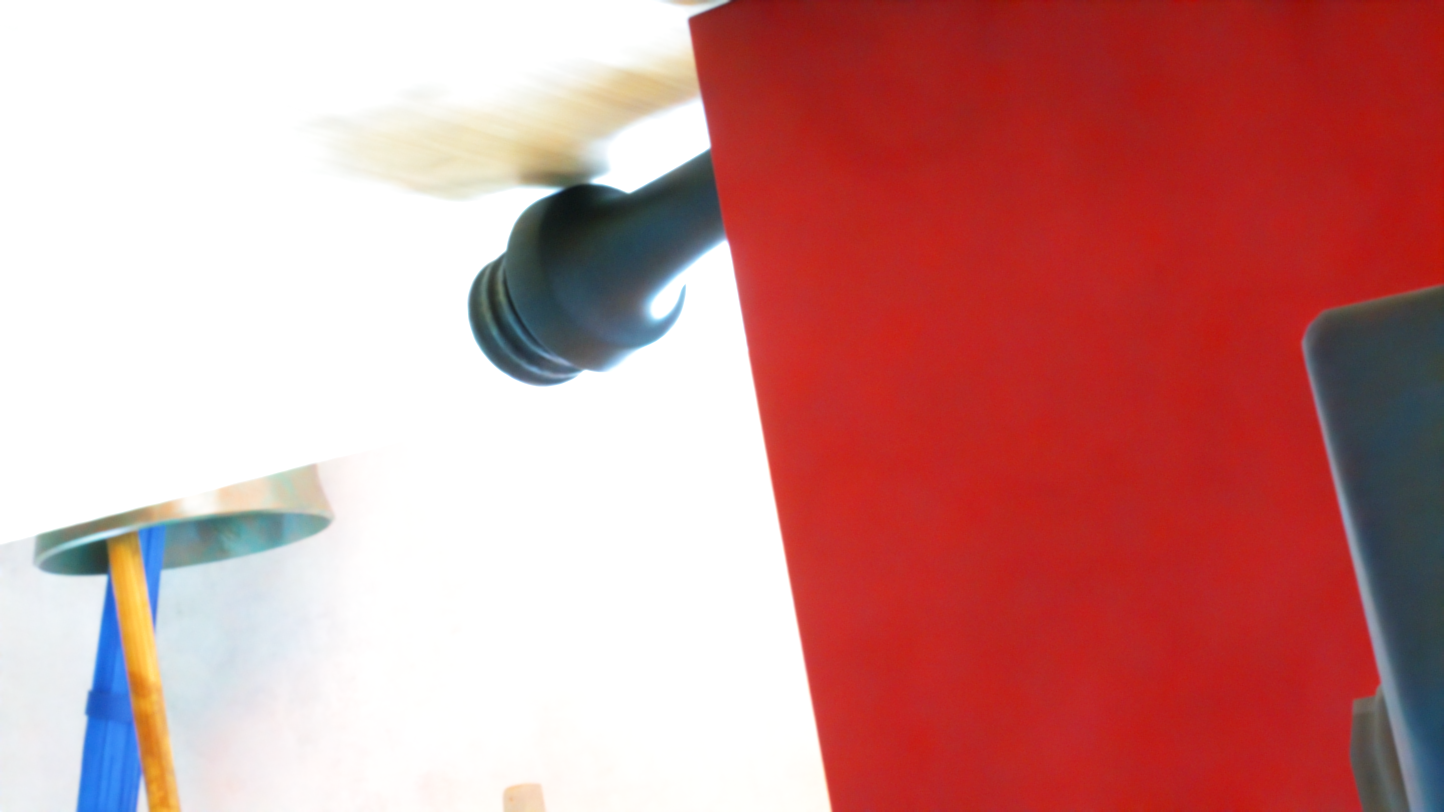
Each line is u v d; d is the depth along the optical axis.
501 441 3.006
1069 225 0.493
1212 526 0.479
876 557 0.507
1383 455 0.066
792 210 0.517
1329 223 0.471
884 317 0.508
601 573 2.962
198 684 3.087
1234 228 0.479
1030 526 0.494
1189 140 0.483
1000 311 0.498
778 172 0.519
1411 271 0.465
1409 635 0.063
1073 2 0.494
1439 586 0.064
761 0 0.522
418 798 3.002
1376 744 0.159
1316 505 0.470
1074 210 0.492
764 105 0.521
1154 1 0.487
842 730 0.509
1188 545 0.480
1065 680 0.490
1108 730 0.486
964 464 0.500
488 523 3.003
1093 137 0.491
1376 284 0.467
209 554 3.039
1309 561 0.471
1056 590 0.491
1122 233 0.488
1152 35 0.487
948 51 0.504
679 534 2.941
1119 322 0.488
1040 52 0.496
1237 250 0.478
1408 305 0.068
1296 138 0.474
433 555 3.018
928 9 0.506
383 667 3.025
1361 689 0.466
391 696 3.020
